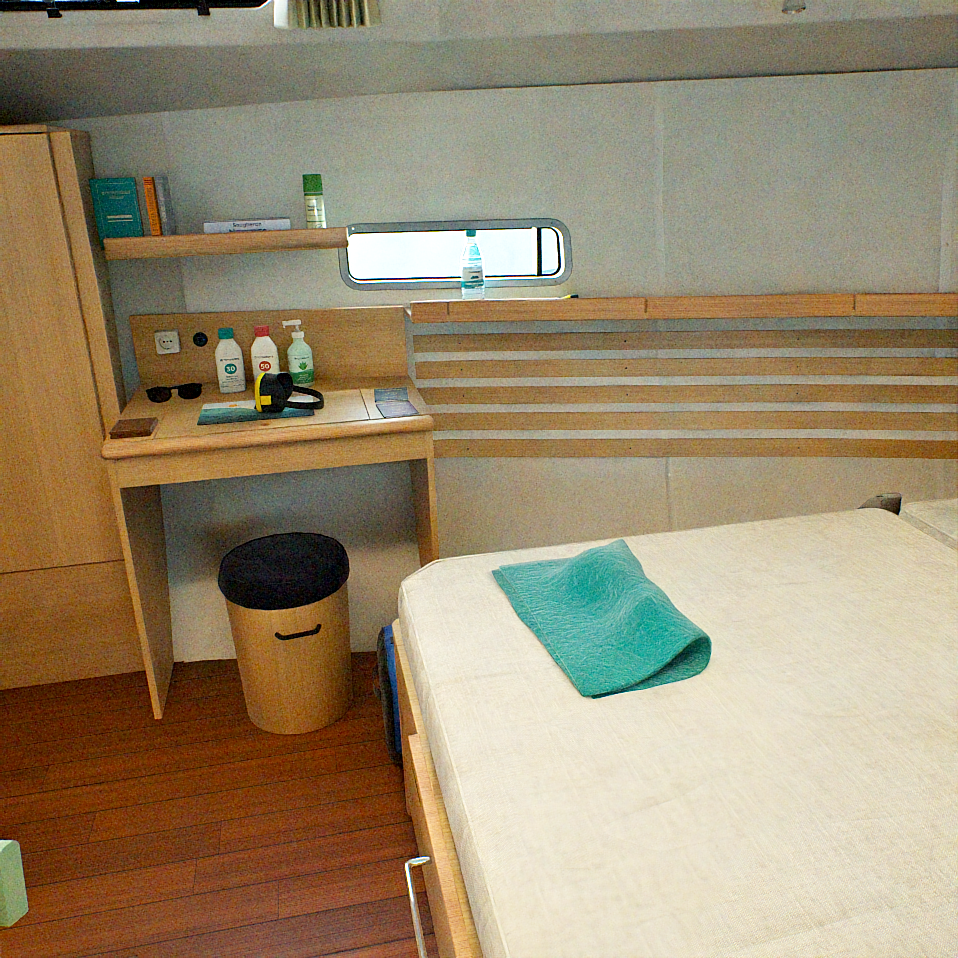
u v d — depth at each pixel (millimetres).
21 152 2017
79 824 1926
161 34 2040
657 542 1774
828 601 1514
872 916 898
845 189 2370
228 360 2410
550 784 1106
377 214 2517
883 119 2303
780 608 1499
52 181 2049
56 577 2361
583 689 1272
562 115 2402
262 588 2037
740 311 2309
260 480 2613
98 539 2351
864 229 2380
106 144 2468
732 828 1021
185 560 2598
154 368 2552
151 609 2294
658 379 2529
